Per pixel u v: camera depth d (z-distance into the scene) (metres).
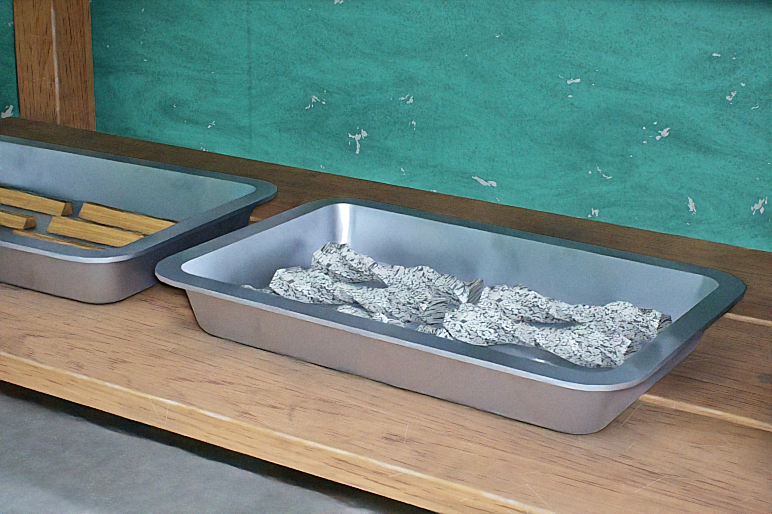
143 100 1.355
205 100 1.315
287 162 1.285
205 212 0.901
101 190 1.028
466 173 1.191
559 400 0.678
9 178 1.069
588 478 0.647
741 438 0.691
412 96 1.198
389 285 0.861
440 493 0.644
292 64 1.253
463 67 1.165
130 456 0.937
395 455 0.665
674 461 0.665
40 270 0.853
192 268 0.811
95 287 0.838
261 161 1.184
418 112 1.199
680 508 0.621
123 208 1.020
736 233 1.081
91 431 0.972
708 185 1.082
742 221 1.076
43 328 0.811
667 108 1.083
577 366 0.770
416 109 1.199
